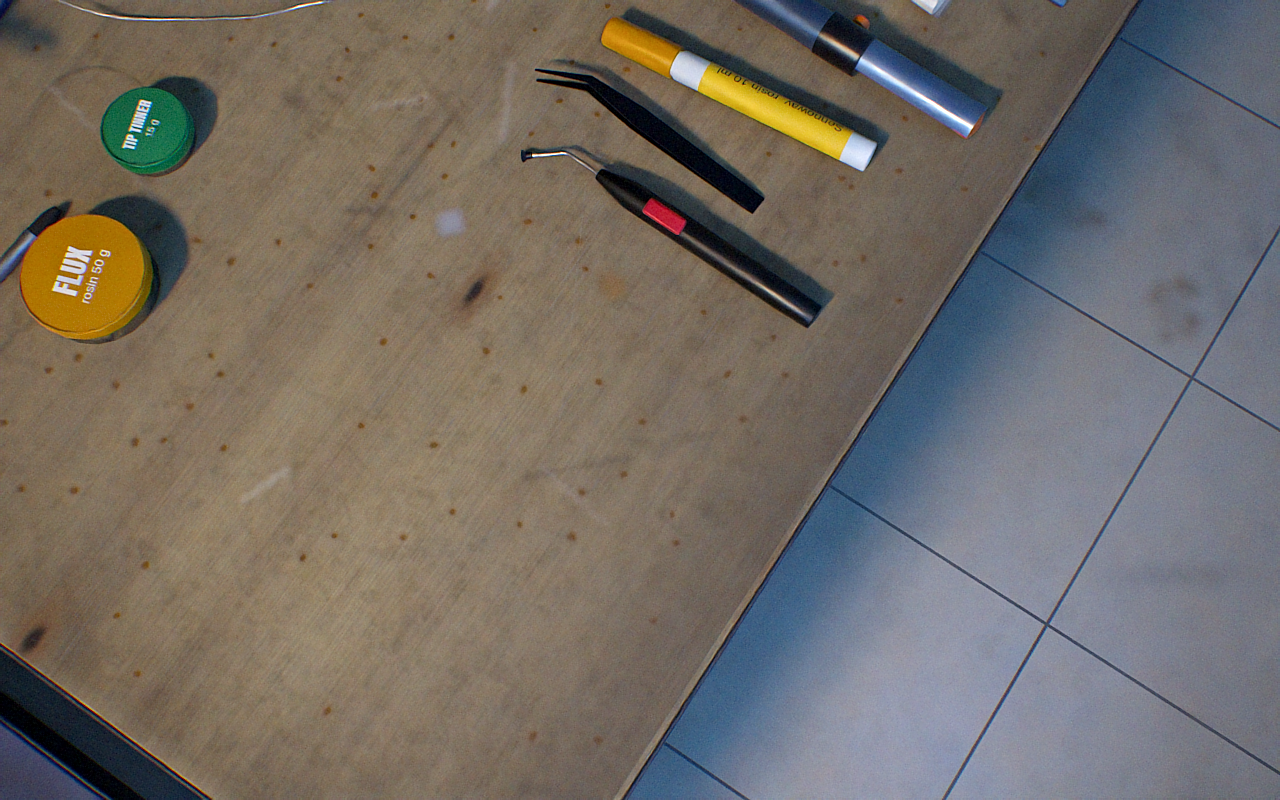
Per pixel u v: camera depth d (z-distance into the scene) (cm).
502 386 58.4
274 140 61.5
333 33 62.8
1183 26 145.9
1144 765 126.1
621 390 58.3
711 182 60.4
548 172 61.0
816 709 127.6
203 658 55.5
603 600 56.0
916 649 129.0
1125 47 145.3
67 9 63.3
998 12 62.9
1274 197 140.7
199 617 55.9
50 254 58.0
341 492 57.2
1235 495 132.6
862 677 128.3
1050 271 138.8
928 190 60.6
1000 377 135.9
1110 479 133.1
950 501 132.6
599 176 59.9
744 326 59.0
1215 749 126.4
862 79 62.0
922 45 62.5
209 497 57.2
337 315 59.3
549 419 58.0
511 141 61.4
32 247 58.1
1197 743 126.6
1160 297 137.9
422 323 59.1
